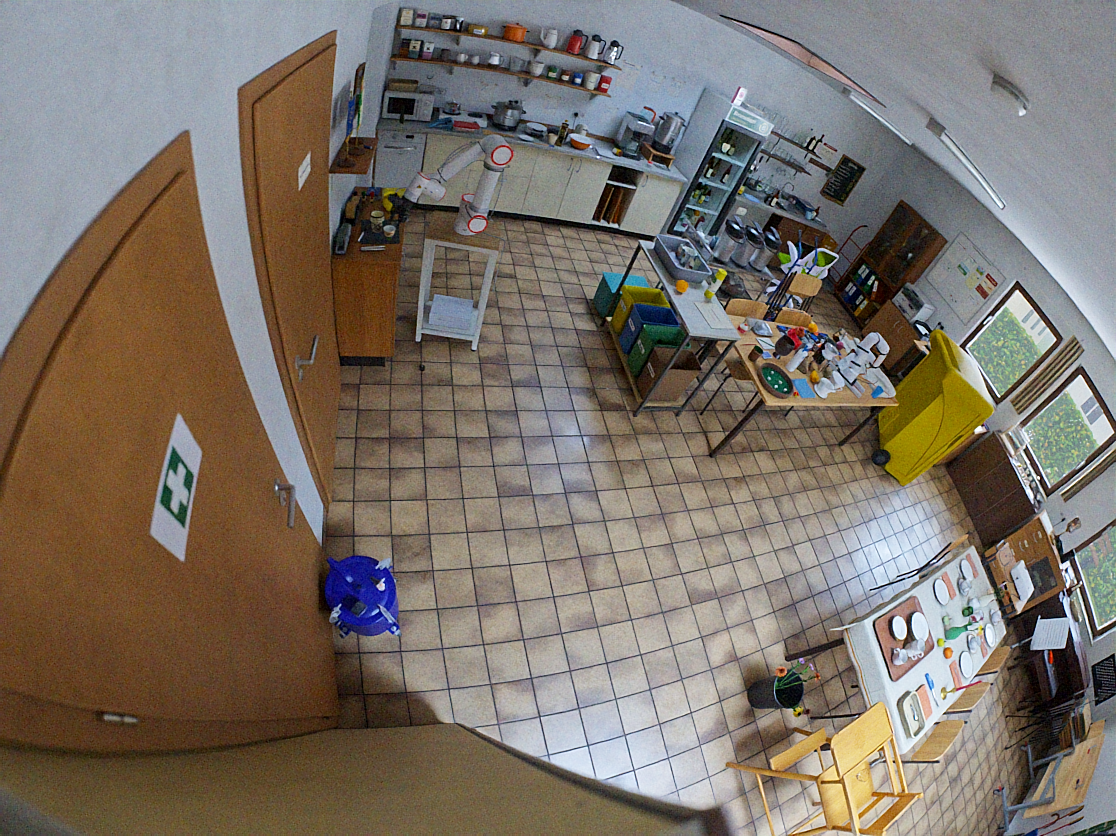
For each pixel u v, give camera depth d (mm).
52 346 246
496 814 244
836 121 4437
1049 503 3041
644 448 3047
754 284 5249
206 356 660
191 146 484
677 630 2285
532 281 3845
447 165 2129
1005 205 1927
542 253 4177
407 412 2659
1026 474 3353
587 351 3484
